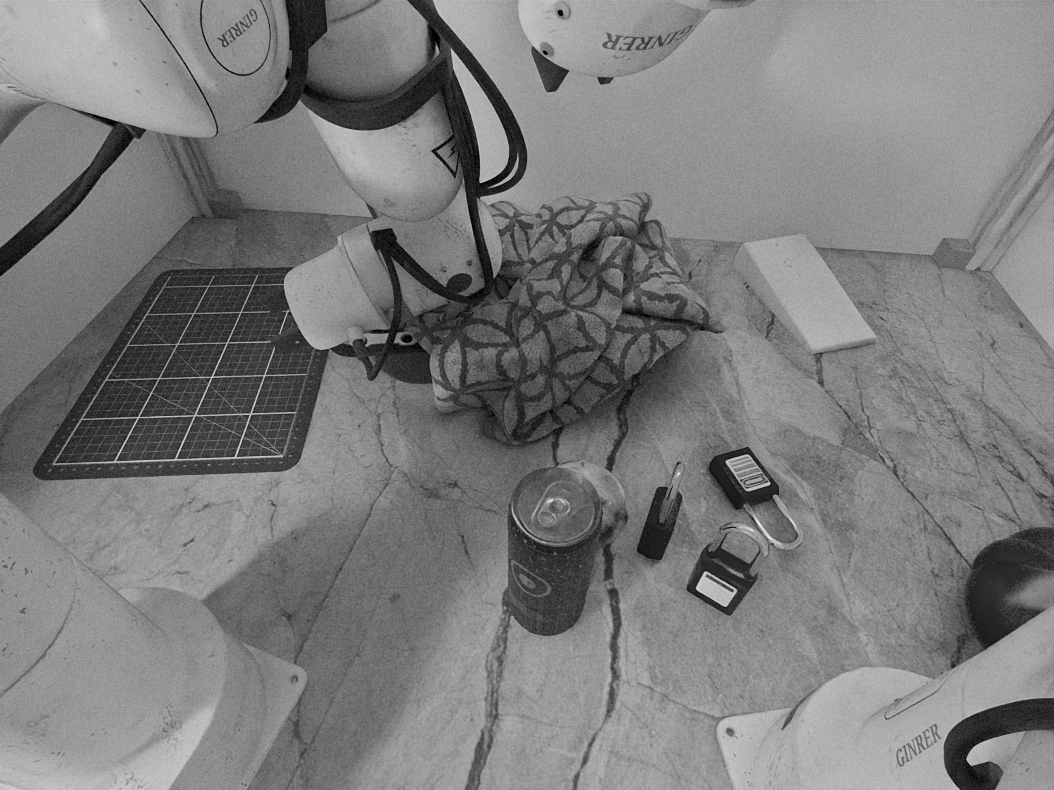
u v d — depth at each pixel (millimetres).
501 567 423
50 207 247
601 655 381
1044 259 617
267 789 328
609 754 342
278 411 521
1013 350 596
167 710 282
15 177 513
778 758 297
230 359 568
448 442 502
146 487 466
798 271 640
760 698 364
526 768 336
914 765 221
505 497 464
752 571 364
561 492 321
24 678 206
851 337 592
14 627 197
